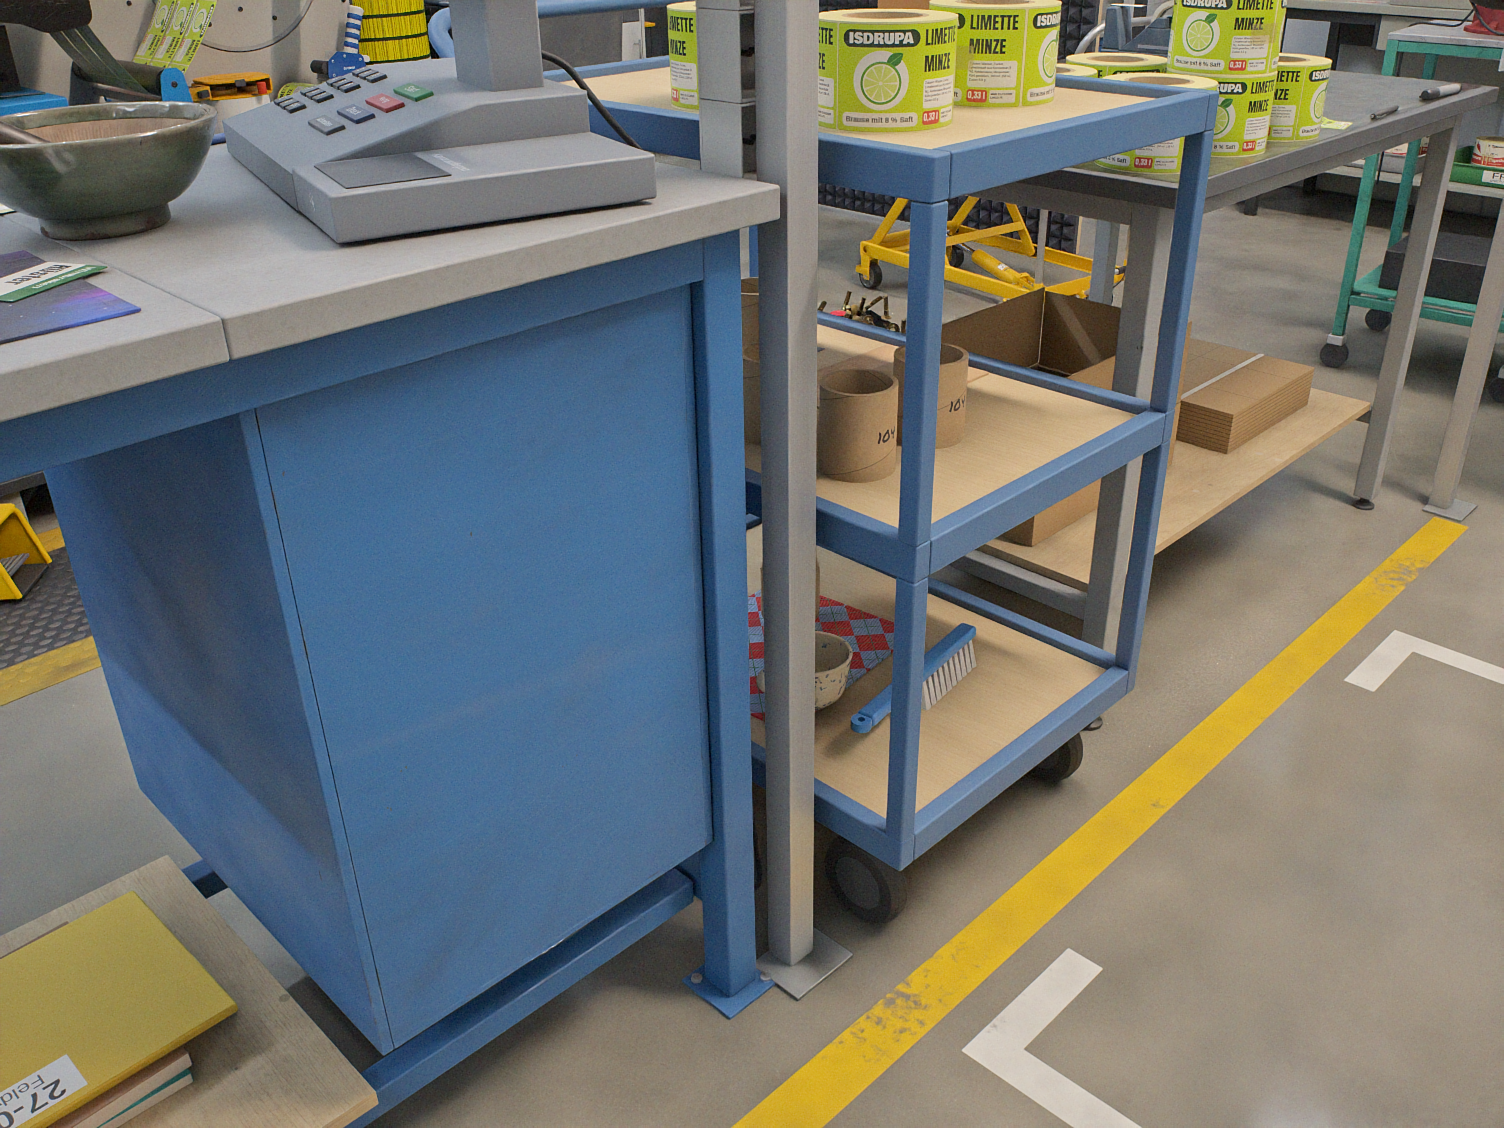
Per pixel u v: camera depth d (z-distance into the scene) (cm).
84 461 118.0
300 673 96.1
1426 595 234.3
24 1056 118.5
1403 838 175.2
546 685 115.0
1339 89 224.5
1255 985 152.4
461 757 110.5
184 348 77.5
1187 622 227.2
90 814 183.9
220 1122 116.9
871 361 178.3
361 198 91.7
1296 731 197.7
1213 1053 143.6
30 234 99.2
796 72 107.8
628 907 144.1
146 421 80.0
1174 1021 147.9
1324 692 207.0
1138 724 200.2
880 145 113.4
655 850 134.3
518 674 112.2
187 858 175.4
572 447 108.1
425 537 100.3
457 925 116.8
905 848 145.6
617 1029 148.3
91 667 218.8
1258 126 169.0
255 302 81.0
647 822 131.8
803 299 117.8
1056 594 194.6
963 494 140.4
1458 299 322.0
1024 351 240.0
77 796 187.7
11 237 98.5
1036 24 134.9
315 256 90.9
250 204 106.7
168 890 144.6
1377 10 438.2
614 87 157.2
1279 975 153.7
